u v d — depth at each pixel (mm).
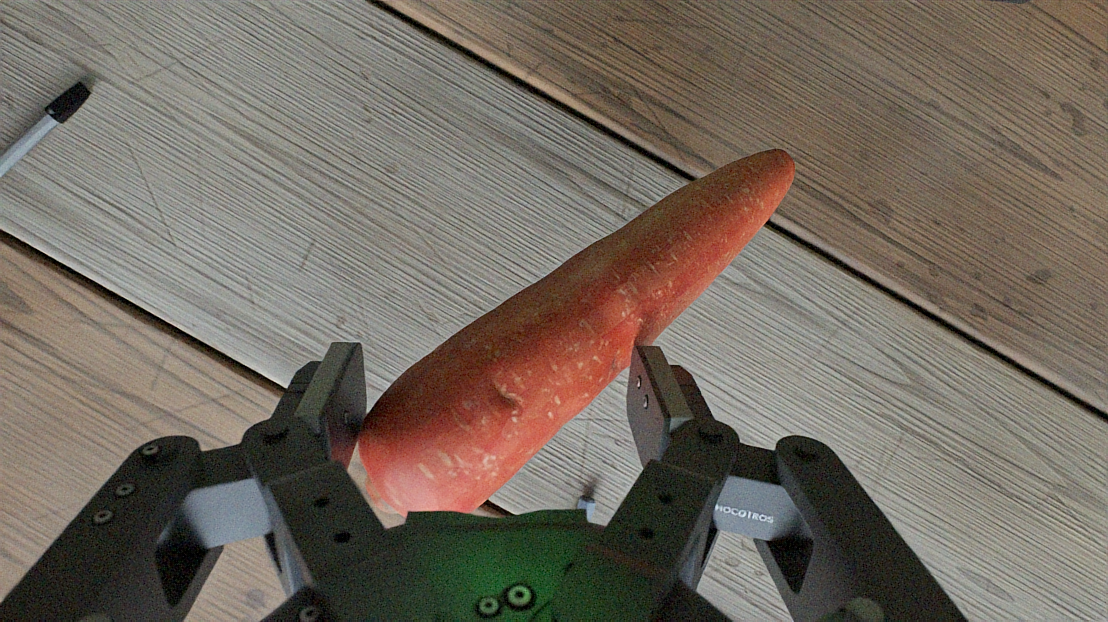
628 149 257
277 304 256
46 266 255
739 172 192
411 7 254
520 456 159
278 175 255
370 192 256
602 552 91
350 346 159
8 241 255
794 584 123
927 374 261
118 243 255
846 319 260
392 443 148
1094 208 260
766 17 256
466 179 256
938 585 99
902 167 259
